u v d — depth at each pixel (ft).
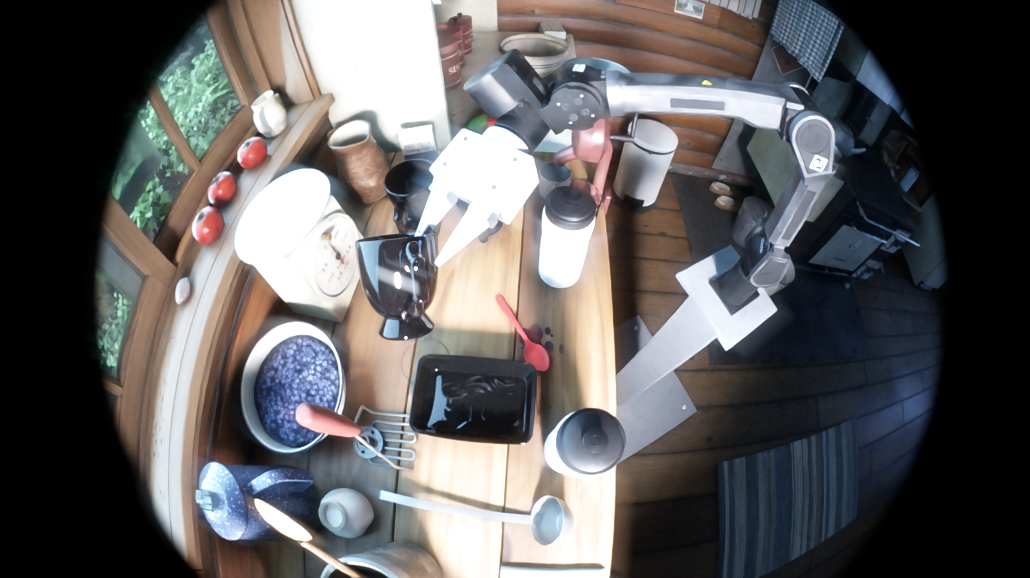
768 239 1.451
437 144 2.532
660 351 2.858
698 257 5.548
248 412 1.359
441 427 1.600
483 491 1.467
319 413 0.878
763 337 4.856
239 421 1.418
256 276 1.654
